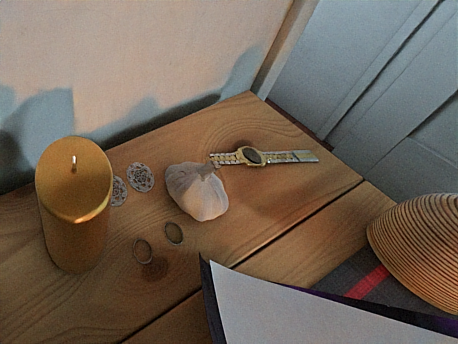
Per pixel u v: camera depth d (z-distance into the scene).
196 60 0.357
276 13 0.373
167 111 0.398
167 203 0.282
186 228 0.262
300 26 0.390
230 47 0.373
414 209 0.214
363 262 0.232
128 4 0.260
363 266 0.230
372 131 0.918
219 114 0.371
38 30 0.236
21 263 0.248
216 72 0.394
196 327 0.208
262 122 0.356
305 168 0.303
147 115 0.382
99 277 0.236
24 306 0.224
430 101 0.777
